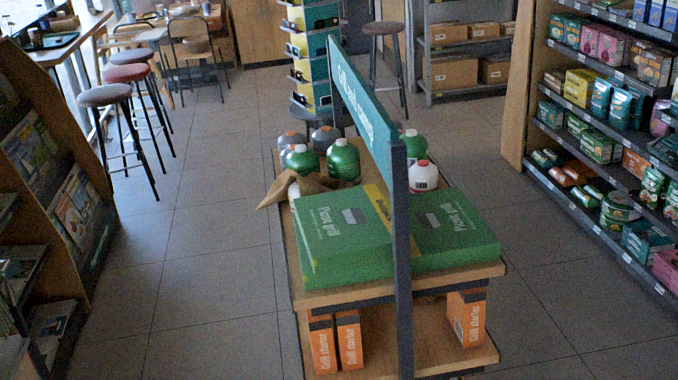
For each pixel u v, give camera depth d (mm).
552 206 3323
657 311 2480
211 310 2760
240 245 3249
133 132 3610
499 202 3416
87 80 4601
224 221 3503
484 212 3331
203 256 3182
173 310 2785
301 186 1668
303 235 1455
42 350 2377
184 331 2642
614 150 2827
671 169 2326
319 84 2629
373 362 1562
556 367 2257
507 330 2464
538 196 3437
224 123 5007
